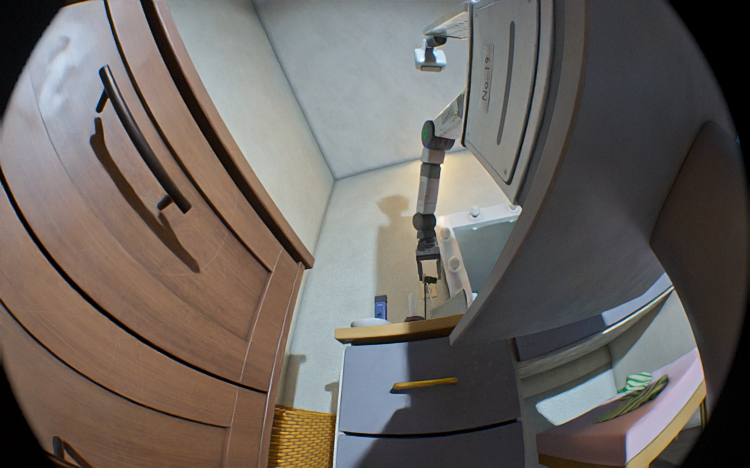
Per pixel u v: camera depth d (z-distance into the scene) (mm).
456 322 369
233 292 239
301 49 1176
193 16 412
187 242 185
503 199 1181
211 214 224
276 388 248
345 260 1261
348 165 1938
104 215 91
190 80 161
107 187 93
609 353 402
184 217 184
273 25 997
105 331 72
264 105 1050
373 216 1464
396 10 946
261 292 290
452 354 340
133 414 66
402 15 974
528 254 80
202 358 161
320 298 1123
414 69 1288
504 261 92
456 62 1201
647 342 221
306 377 827
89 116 57
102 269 82
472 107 211
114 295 90
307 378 823
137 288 114
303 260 397
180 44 128
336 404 711
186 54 143
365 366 376
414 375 337
